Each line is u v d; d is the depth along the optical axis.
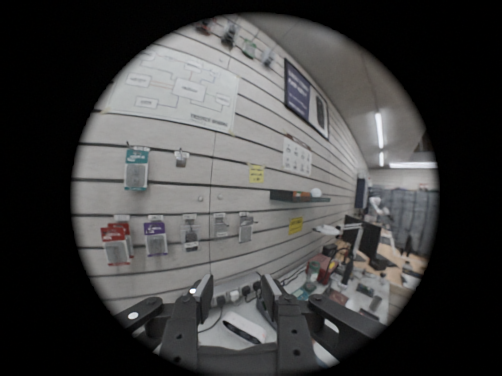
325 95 0.858
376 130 1.144
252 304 0.459
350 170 1.407
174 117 0.288
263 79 0.454
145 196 0.271
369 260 0.764
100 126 0.173
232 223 0.444
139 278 0.260
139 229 0.265
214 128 0.365
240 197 0.453
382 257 0.685
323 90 0.813
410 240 0.935
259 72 0.436
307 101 0.663
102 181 0.203
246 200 0.470
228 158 0.409
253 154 0.468
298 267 0.760
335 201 1.084
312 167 0.745
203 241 0.384
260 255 0.546
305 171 0.696
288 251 0.679
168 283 0.314
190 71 0.280
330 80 0.686
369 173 2.979
